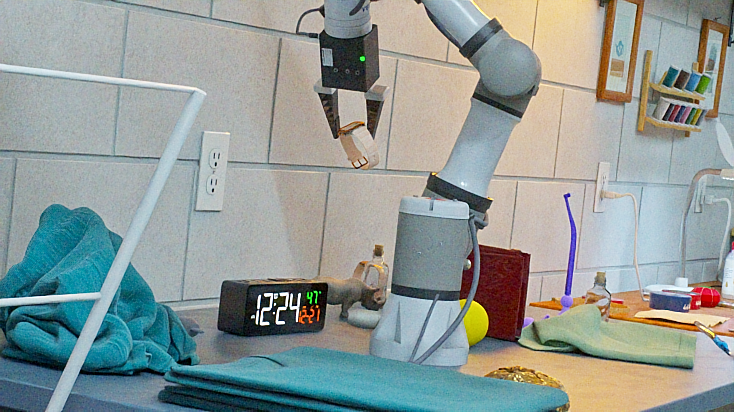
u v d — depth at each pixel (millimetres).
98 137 2300
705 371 2458
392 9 3008
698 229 4791
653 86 4216
